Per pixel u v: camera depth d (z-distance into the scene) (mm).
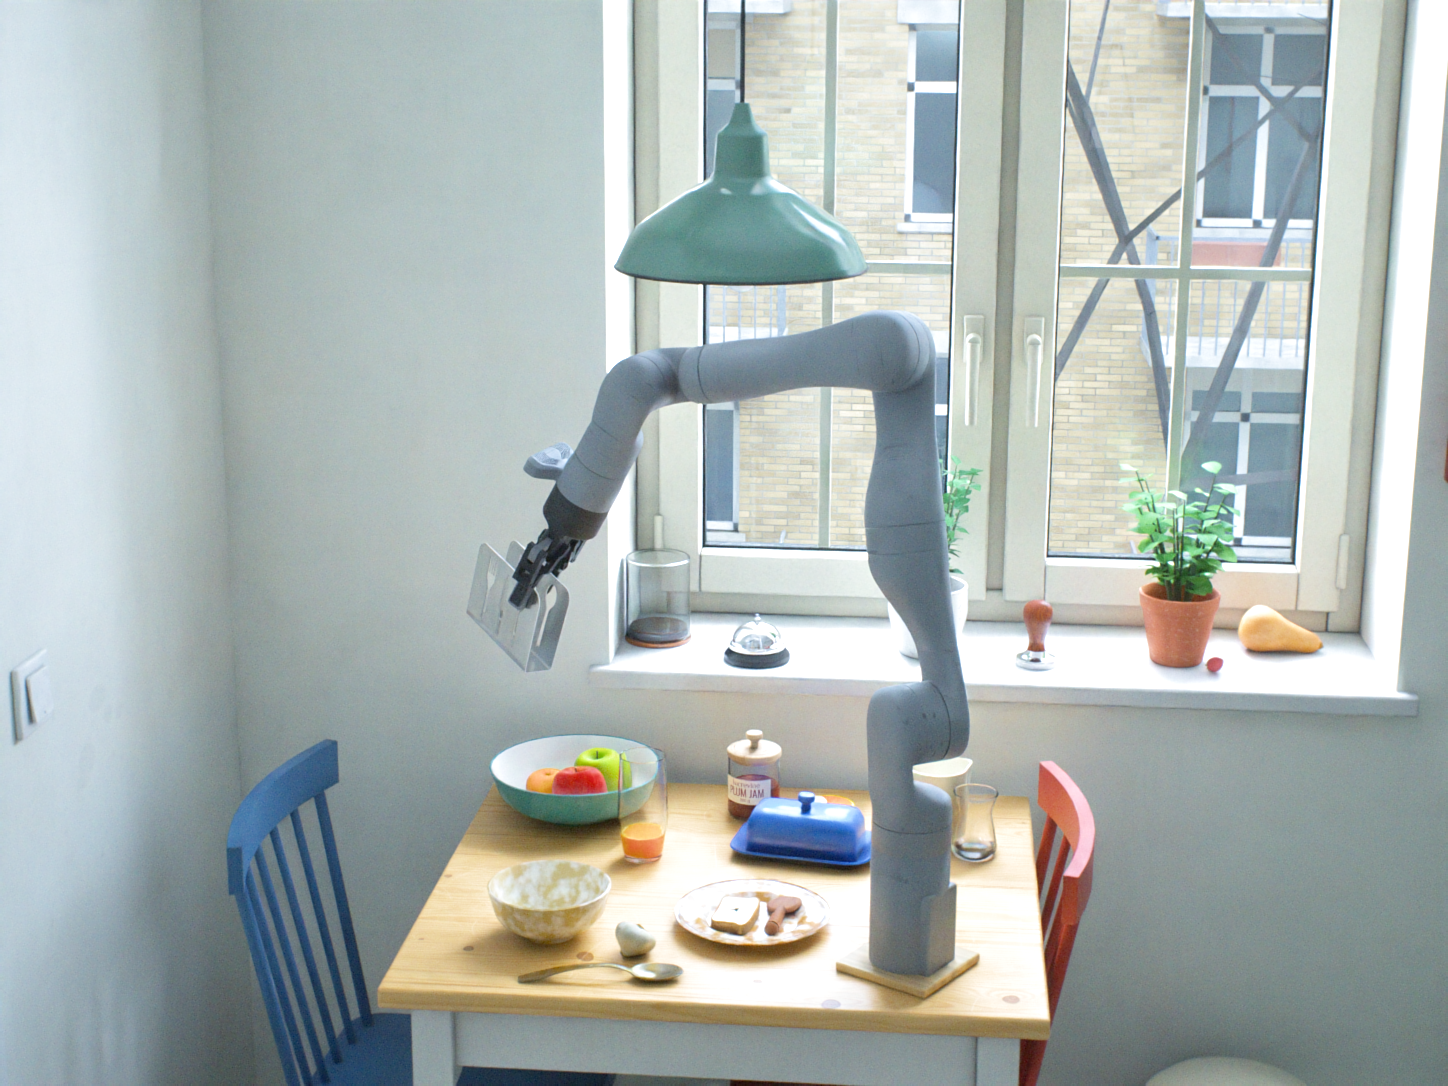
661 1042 2510
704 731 3129
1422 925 3101
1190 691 3026
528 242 2984
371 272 3014
